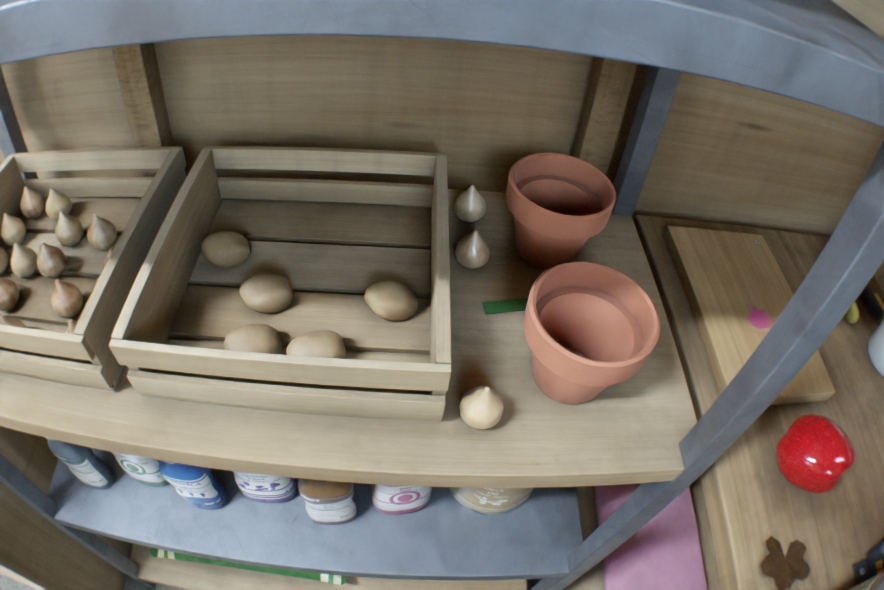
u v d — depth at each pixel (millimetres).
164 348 427
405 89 678
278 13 185
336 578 1038
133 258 524
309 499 717
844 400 546
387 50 638
